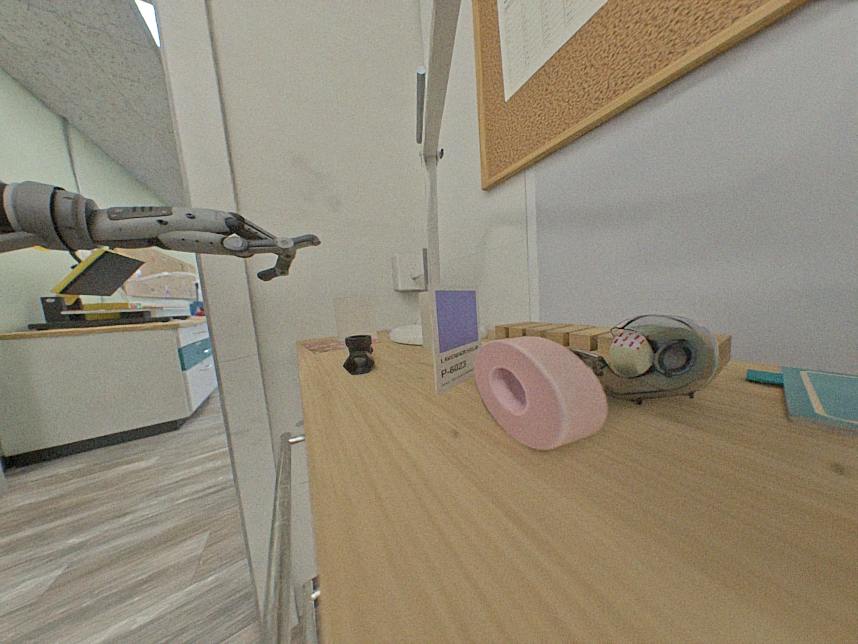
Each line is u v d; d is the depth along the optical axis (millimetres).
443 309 180
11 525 779
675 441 111
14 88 1316
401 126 604
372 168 568
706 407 141
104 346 1197
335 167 523
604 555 64
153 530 739
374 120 566
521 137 396
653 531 70
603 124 306
